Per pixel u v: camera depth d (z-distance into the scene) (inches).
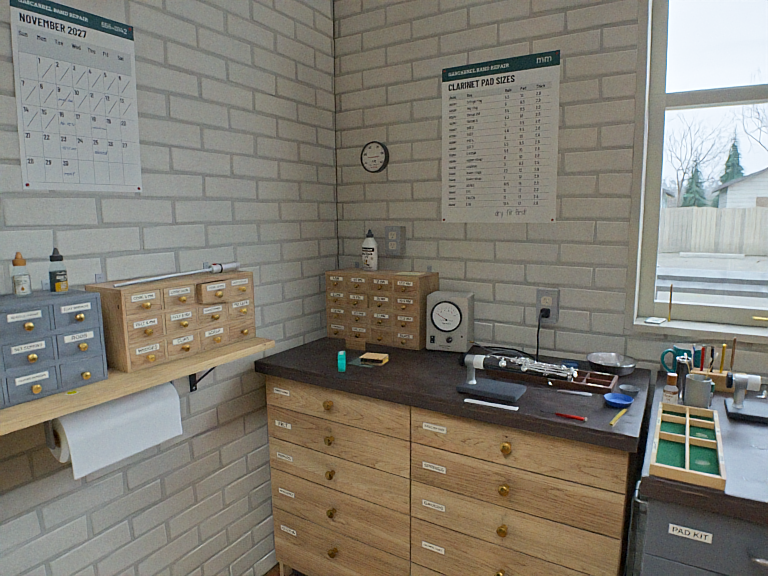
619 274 61.17
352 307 75.26
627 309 61.12
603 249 61.83
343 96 79.11
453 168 70.83
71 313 40.66
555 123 62.73
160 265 55.06
